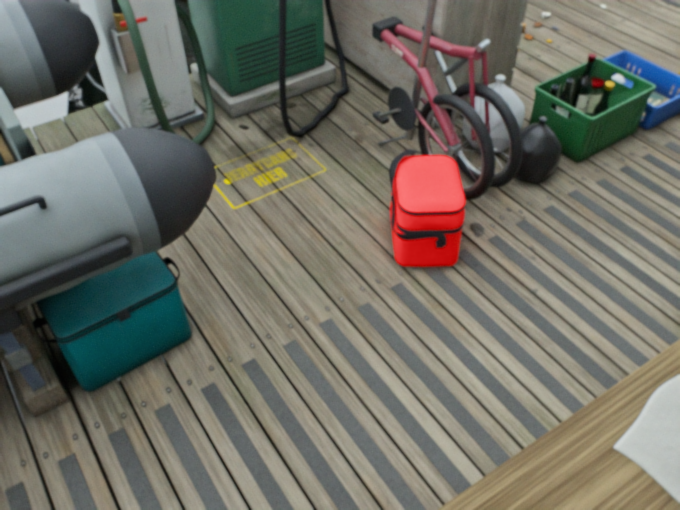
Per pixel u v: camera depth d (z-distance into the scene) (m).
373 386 1.899
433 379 1.913
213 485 1.697
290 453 1.759
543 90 2.661
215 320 2.088
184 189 1.648
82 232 1.527
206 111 2.860
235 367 1.959
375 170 2.614
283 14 2.284
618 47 3.272
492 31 2.639
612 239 2.310
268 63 2.862
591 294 2.133
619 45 3.287
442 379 1.915
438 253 2.182
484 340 2.011
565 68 3.139
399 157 2.205
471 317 2.076
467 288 2.162
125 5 2.194
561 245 2.295
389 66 2.892
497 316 2.076
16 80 2.161
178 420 1.834
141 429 1.819
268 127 2.840
